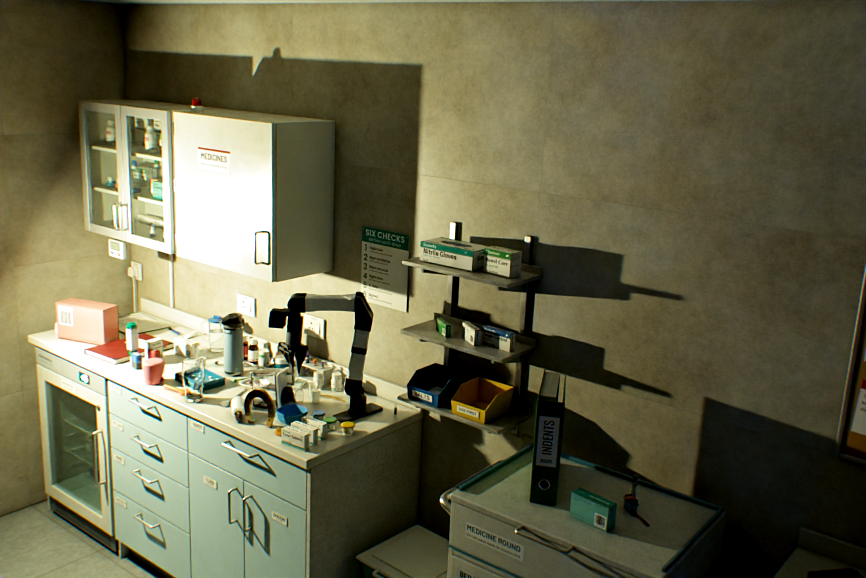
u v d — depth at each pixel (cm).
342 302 314.6
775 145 236.9
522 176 289.4
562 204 281.6
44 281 410.6
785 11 229.8
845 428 236.1
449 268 292.0
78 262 422.3
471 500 252.8
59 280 416.4
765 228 242.2
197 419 327.6
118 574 374.1
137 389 347.1
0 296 395.6
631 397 277.1
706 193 251.1
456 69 299.2
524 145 287.0
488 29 288.5
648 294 267.7
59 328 394.6
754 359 250.1
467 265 288.7
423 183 316.5
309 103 346.5
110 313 388.8
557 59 274.3
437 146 309.7
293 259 335.1
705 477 265.6
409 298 329.8
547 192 284.4
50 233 408.5
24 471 420.6
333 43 333.2
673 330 264.4
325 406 333.5
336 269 352.1
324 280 357.6
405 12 309.1
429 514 341.5
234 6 365.1
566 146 277.2
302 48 344.1
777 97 234.6
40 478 427.8
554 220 284.4
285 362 360.0
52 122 399.4
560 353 291.2
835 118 226.4
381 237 332.9
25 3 380.2
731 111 242.9
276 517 306.4
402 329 306.7
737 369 253.8
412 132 315.9
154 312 436.0
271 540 310.8
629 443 280.2
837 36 223.0
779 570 237.0
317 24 336.9
